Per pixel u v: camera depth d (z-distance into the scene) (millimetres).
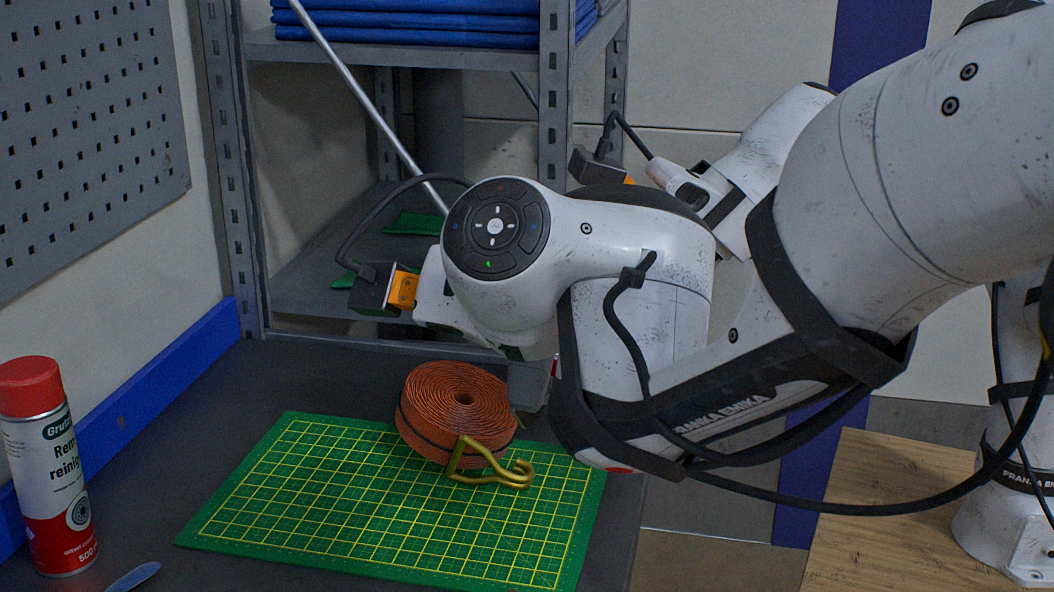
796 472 2469
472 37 1415
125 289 1344
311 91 1878
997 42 398
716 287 2324
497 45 1413
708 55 2123
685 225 653
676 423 577
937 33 2013
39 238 1140
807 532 2530
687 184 926
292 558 1103
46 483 1026
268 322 1640
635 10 2118
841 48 2061
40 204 1137
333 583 1070
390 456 1289
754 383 517
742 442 2471
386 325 2423
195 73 1470
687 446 580
